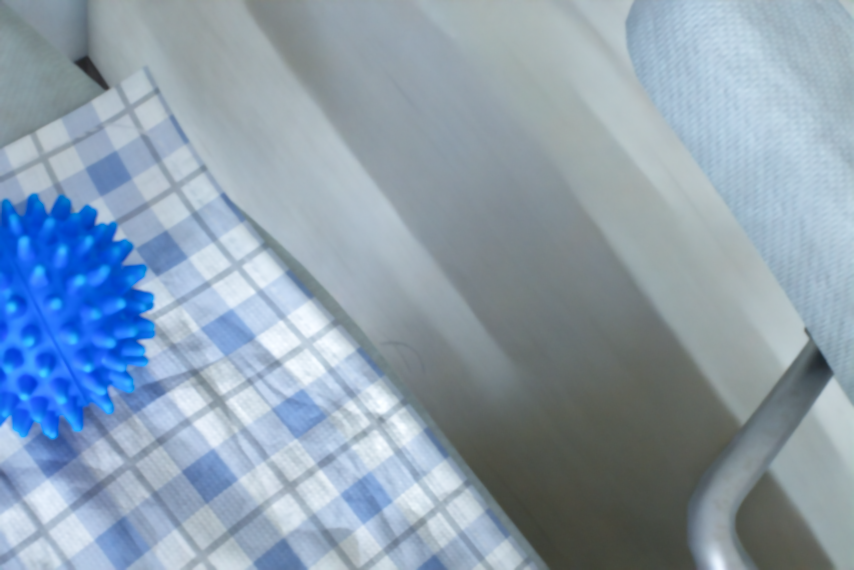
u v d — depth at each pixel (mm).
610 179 465
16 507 208
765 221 181
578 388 615
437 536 247
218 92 818
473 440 813
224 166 918
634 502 642
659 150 423
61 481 215
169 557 219
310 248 857
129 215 246
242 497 232
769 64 165
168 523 222
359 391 254
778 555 528
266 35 675
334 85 638
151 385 233
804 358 199
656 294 489
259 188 874
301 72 666
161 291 242
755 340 443
